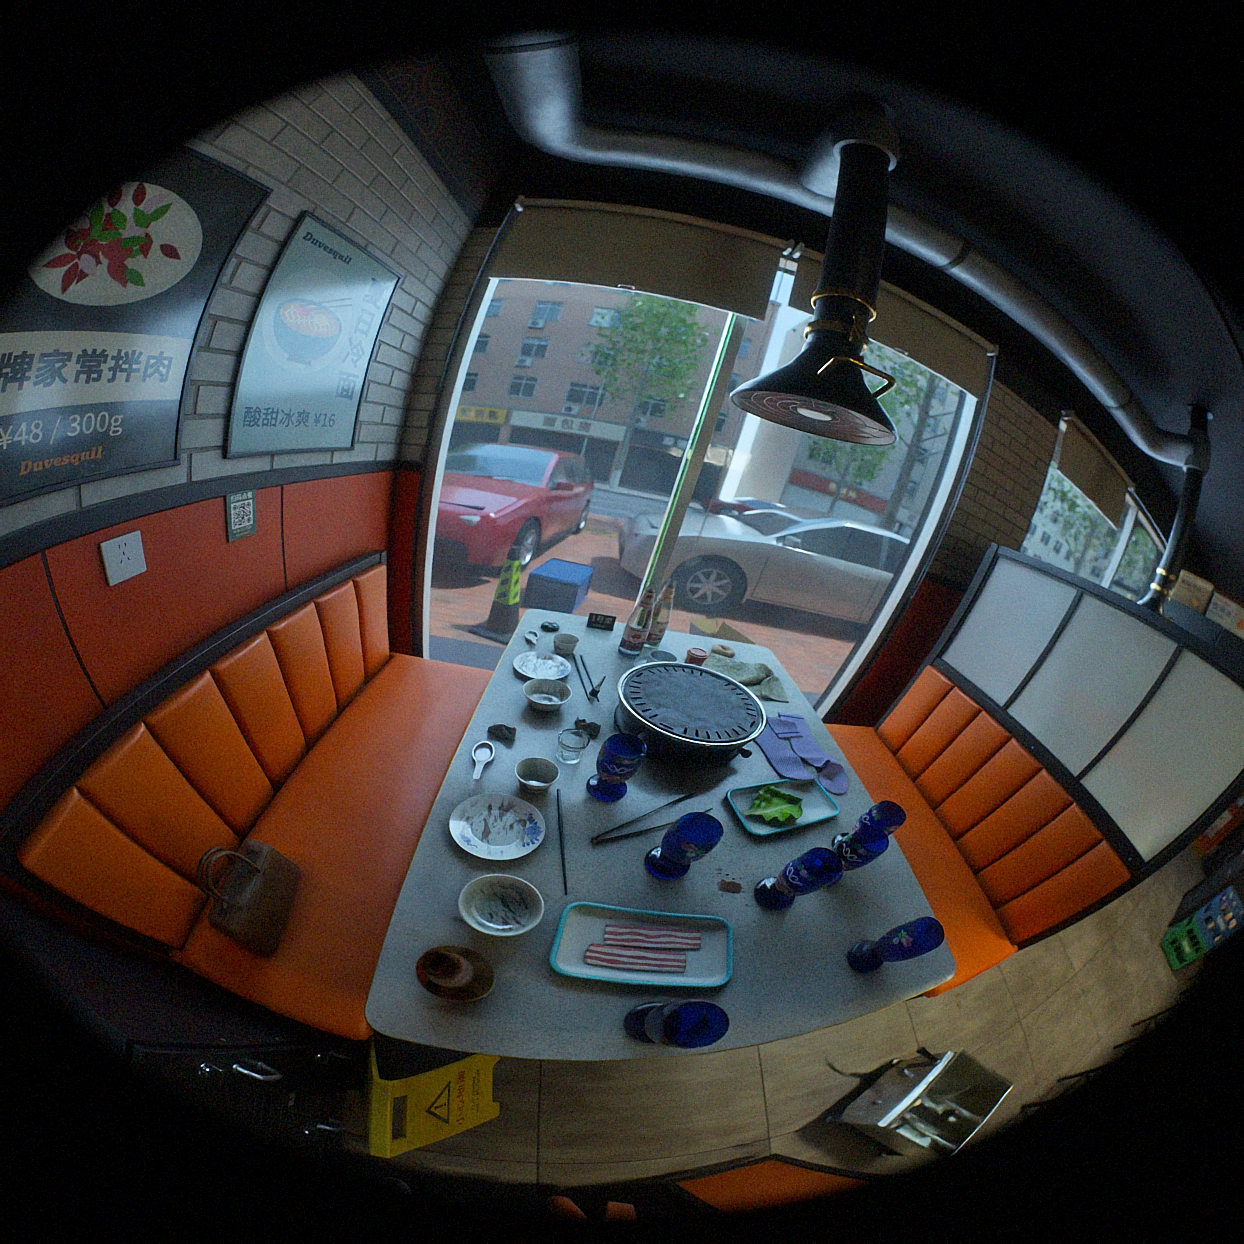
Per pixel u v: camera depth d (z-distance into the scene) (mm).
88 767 220
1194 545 1115
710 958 377
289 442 651
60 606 211
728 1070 390
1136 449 910
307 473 768
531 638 1211
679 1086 339
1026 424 1030
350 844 653
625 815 648
